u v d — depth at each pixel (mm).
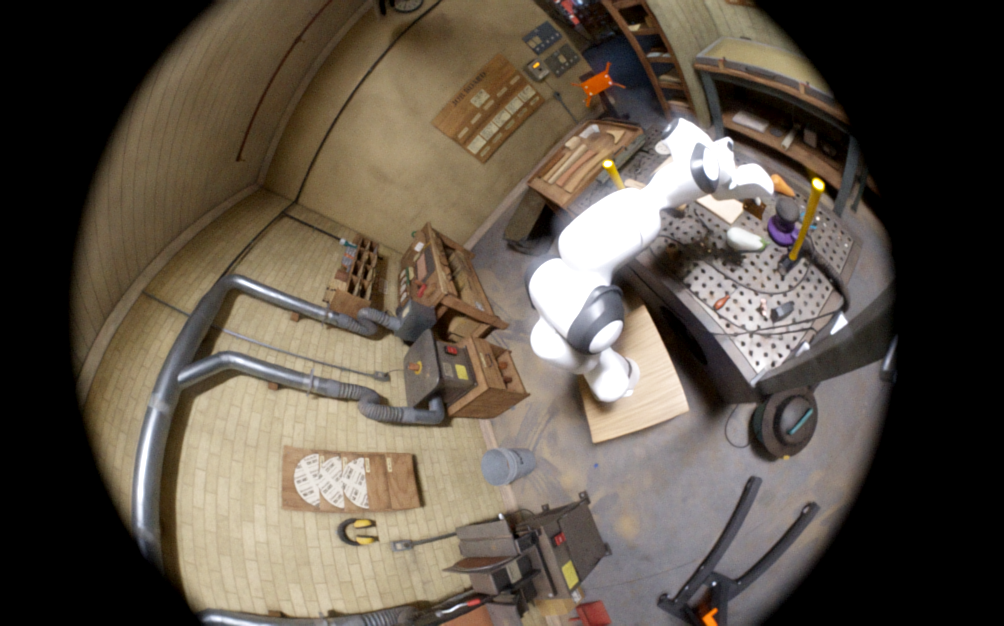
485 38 1445
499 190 2978
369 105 1751
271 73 717
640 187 783
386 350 1922
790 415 373
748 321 437
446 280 2061
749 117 643
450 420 1875
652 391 722
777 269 367
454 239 3354
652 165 824
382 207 2695
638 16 1480
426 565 865
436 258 2195
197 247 930
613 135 1149
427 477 1358
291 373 1029
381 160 2269
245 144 1097
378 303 2242
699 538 597
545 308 389
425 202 2830
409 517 1065
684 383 1105
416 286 2295
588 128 1357
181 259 775
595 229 292
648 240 294
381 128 1994
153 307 497
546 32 1417
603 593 765
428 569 849
